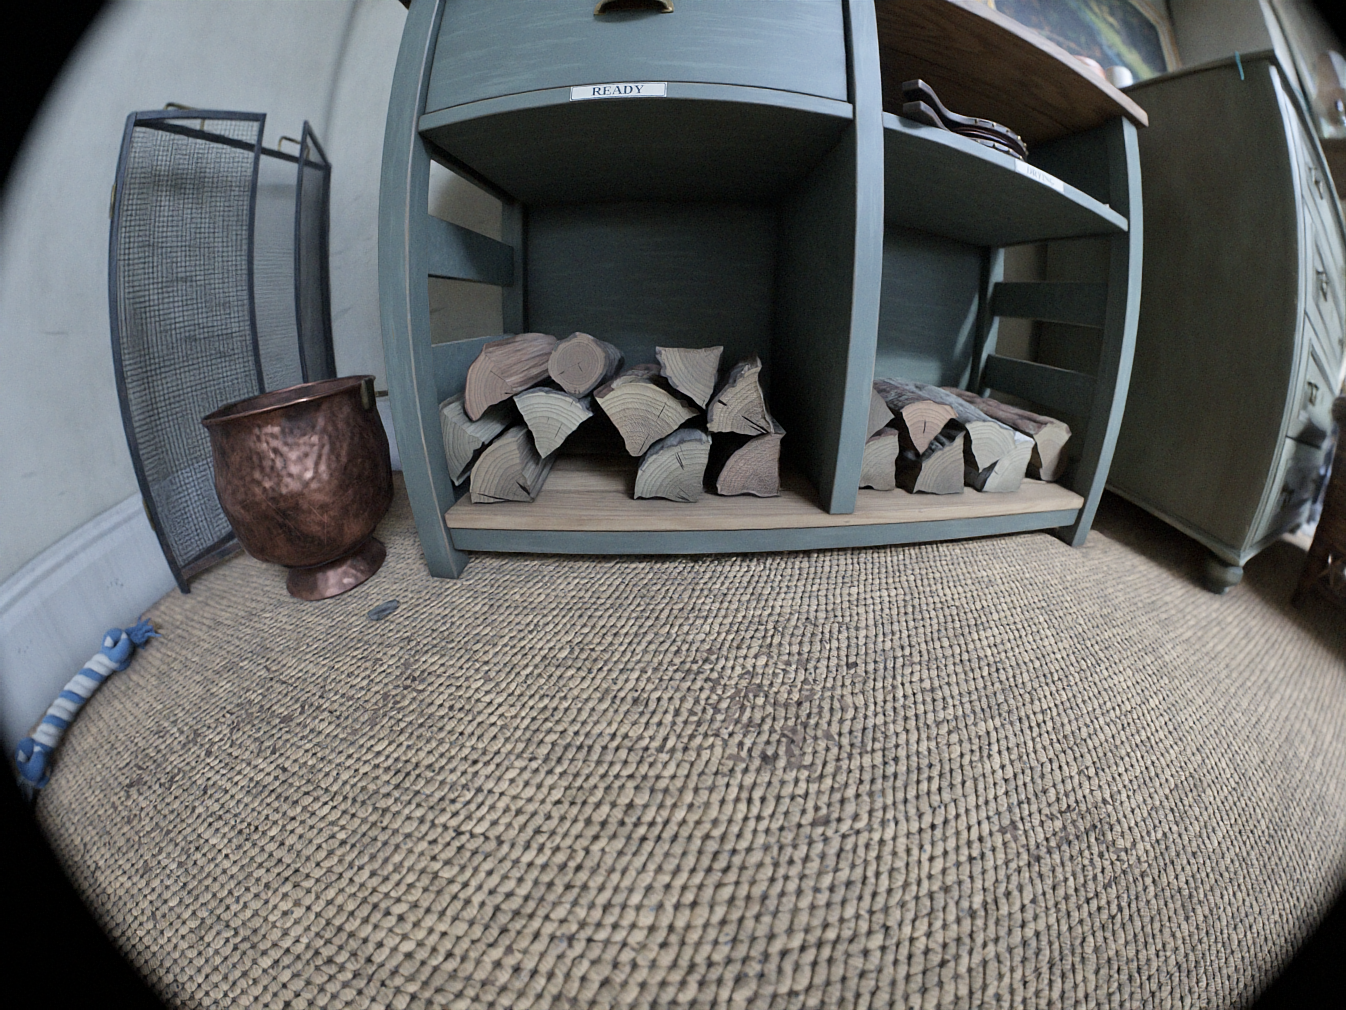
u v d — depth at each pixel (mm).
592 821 220
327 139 536
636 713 319
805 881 181
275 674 257
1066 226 461
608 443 739
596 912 157
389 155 290
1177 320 419
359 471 394
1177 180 326
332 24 358
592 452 690
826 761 273
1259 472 275
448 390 487
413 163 304
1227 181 221
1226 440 342
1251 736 129
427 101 282
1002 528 536
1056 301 579
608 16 272
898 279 767
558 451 670
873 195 359
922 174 441
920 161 401
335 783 186
